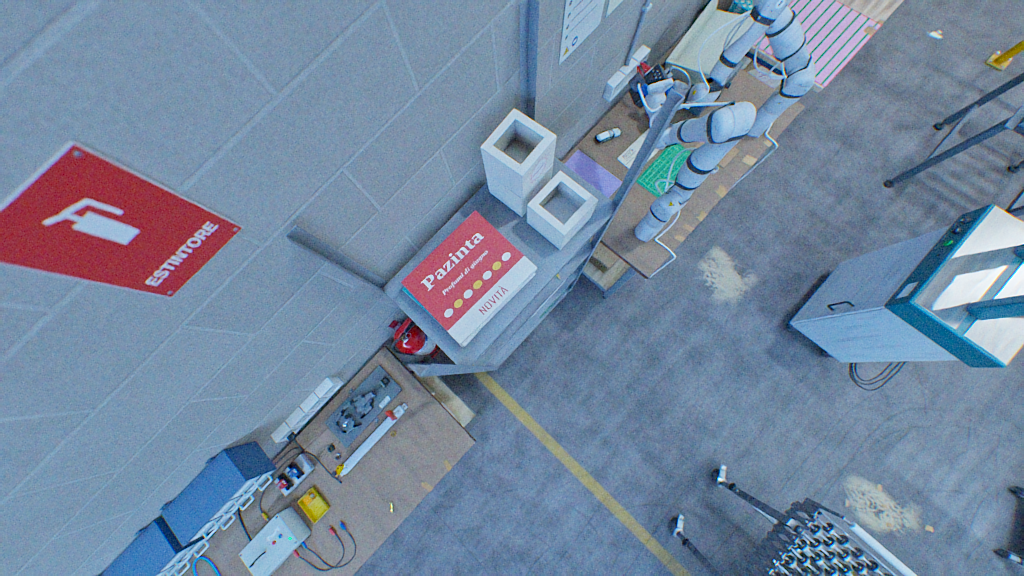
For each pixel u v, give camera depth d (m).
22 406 0.592
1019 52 2.342
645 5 1.268
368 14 0.573
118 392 0.720
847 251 2.315
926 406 2.102
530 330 2.321
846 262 2.144
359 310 1.264
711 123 0.924
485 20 0.768
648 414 2.258
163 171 0.510
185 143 0.506
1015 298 1.287
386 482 1.535
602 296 2.425
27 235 0.444
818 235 2.354
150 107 0.450
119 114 0.433
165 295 0.645
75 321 0.562
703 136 0.972
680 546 2.102
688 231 1.600
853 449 2.101
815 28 1.666
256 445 1.339
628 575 2.103
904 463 2.060
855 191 2.382
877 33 2.577
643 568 2.101
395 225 1.059
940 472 2.033
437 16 0.672
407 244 1.194
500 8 0.777
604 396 2.307
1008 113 2.371
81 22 0.363
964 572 1.935
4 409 0.573
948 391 2.104
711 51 1.530
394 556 2.261
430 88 0.785
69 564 1.007
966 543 1.958
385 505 1.518
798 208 2.401
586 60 1.244
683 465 2.182
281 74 0.538
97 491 0.881
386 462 1.551
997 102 2.392
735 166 1.634
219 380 0.940
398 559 2.255
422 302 1.105
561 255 1.159
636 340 2.352
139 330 0.658
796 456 2.125
